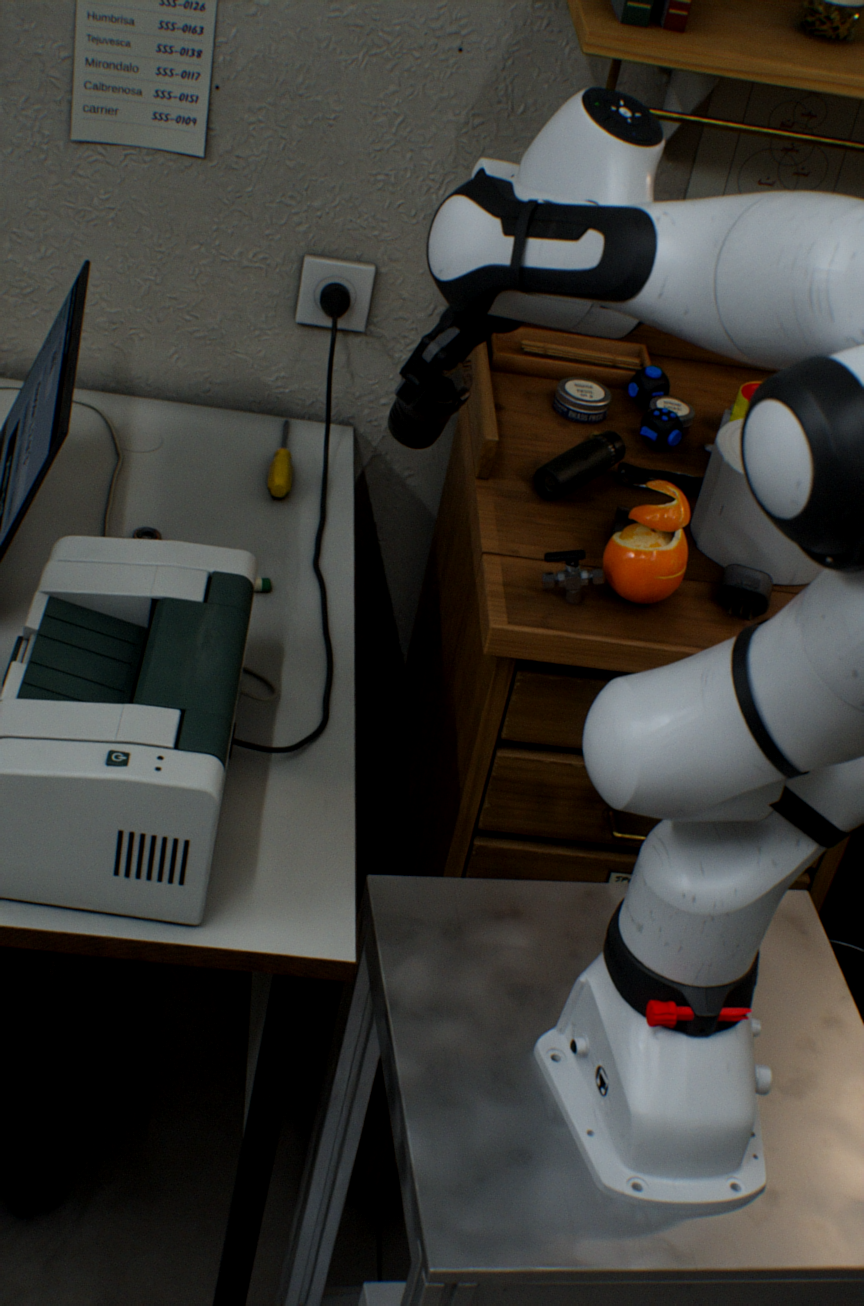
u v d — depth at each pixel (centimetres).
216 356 227.0
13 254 218.5
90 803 150.9
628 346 222.1
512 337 221.0
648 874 141.8
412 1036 153.2
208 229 217.3
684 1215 143.5
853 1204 147.3
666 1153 143.4
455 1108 148.0
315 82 207.5
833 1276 142.8
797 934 171.3
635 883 143.9
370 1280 221.9
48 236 217.3
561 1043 154.1
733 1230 143.2
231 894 163.2
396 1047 152.0
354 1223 227.9
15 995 187.1
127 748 152.1
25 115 208.7
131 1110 235.6
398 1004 155.8
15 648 165.5
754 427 107.5
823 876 198.7
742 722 125.1
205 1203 226.5
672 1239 141.5
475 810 191.8
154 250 218.7
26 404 200.2
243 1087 241.7
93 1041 243.4
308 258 218.6
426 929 163.4
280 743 180.7
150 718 155.6
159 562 174.2
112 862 154.6
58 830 152.7
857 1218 146.2
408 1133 145.3
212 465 219.1
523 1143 146.4
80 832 152.7
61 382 183.3
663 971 143.4
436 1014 155.6
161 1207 224.9
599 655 176.8
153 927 158.4
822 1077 157.6
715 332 119.8
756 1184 146.1
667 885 140.3
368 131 210.9
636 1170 144.5
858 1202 147.5
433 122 210.5
